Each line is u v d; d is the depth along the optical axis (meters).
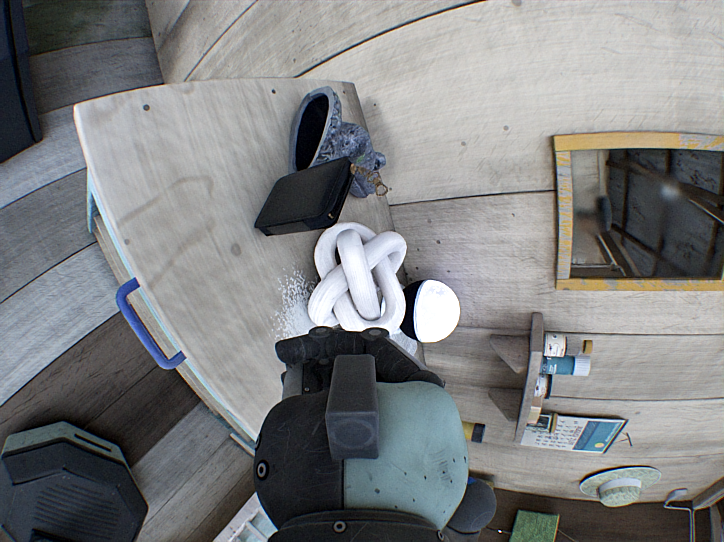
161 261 0.208
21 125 0.289
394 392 0.094
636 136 0.243
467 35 0.323
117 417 0.645
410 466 0.070
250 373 0.288
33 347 0.431
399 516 0.055
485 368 0.667
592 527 0.606
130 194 0.179
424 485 0.067
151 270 0.199
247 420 0.278
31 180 0.418
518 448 0.773
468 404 0.779
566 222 0.371
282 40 0.468
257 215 0.300
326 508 0.058
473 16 0.299
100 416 0.591
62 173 0.508
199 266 0.241
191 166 0.227
